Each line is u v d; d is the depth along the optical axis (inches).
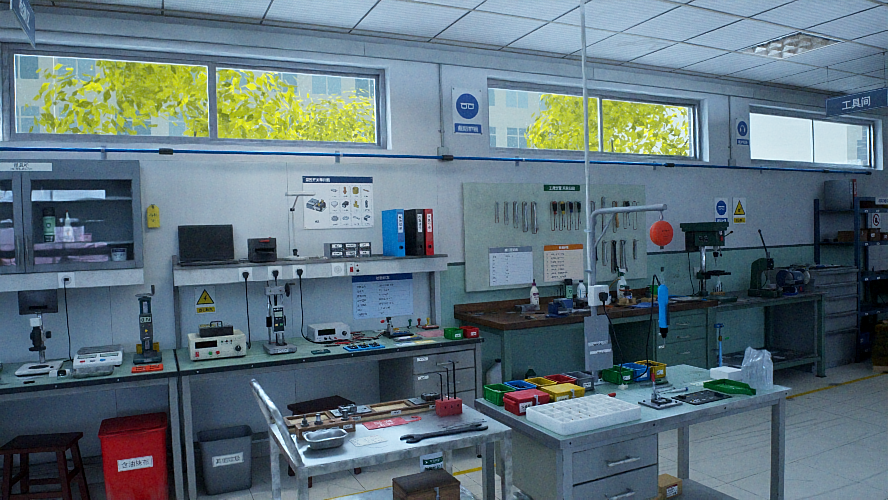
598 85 204.33
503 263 187.94
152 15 146.38
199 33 149.32
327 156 165.73
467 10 152.21
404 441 75.37
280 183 160.48
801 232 251.42
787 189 247.05
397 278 174.71
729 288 233.02
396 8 149.73
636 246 209.80
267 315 159.65
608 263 205.53
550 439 81.56
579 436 80.87
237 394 156.70
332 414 84.85
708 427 171.32
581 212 200.36
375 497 88.67
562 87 202.39
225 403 155.46
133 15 144.57
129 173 135.55
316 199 164.42
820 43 185.27
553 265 195.83
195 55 154.15
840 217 263.18
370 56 169.34
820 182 256.58
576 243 199.71
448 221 181.50
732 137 232.46
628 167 210.39
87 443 141.96
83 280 132.24
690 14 157.92
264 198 158.81
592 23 164.13
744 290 235.26
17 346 135.53
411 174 176.18
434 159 179.22
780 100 241.58
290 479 144.01
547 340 197.26
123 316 145.04
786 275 219.99
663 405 92.12
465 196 182.15
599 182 205.11
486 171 186.64
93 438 142.51
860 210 238.74
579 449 81.89
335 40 164.01
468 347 153.14
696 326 194.73
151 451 125.56
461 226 183.35
